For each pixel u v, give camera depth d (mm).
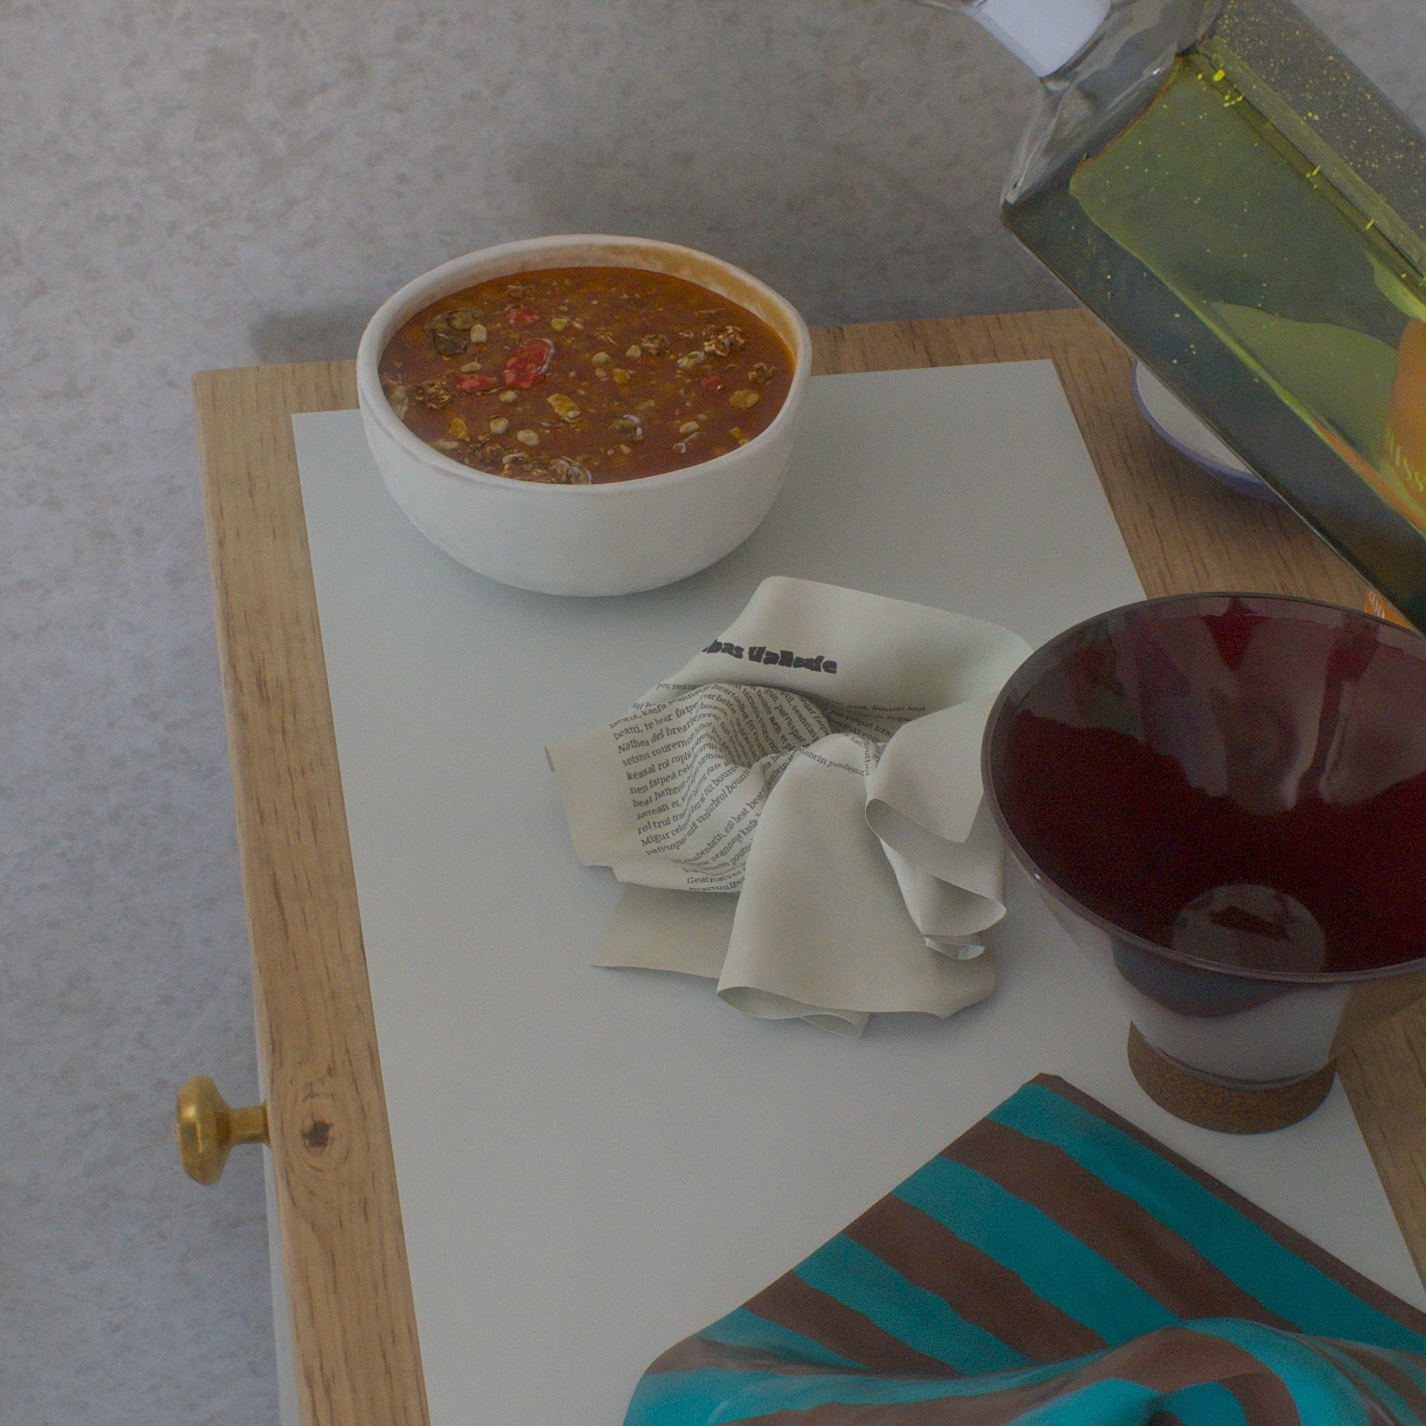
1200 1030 967
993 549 1211
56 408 1326
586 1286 972
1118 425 1266
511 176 1297
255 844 1098
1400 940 1006
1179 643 1030
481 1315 964
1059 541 1215
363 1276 974
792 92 1294
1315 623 1030
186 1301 1623
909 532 1217
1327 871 1033
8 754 1420
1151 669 1028
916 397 1273
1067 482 1239
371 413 1155
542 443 1159
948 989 1045
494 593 1187
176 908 1482
